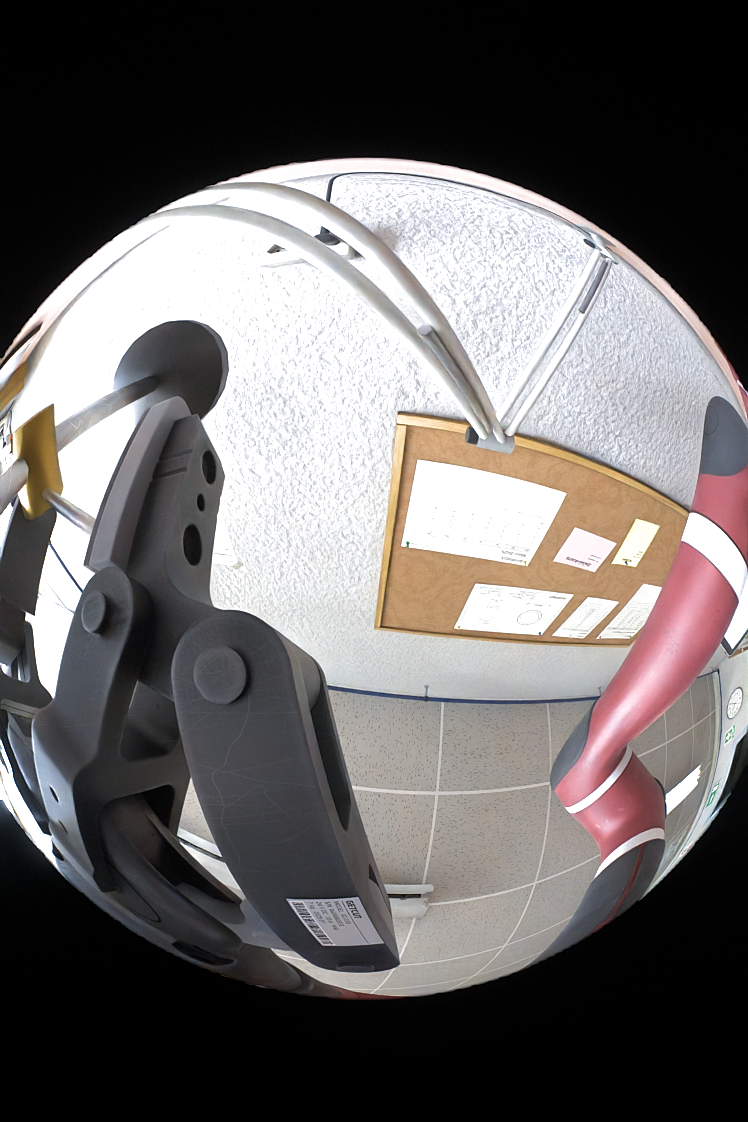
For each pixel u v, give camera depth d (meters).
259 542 0.714
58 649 1.263
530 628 0.824
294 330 0.341
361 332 0.341
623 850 0.075
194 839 0.746
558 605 0.727
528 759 1.114
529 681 1.155
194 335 0.090
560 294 0.203
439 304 0.287
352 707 1.309
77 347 0.239
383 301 0.094
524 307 0.252
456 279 0.244
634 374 0.253
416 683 1.250
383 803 1.019
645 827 0.081
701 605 0.115
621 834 0.109
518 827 0.883
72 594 1.258
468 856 0.816
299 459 0.531
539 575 0.656
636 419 0.320
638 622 0.738
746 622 0.112
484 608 0.776
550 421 0.394
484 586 0.708
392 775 1.105
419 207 0.118
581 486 0.459
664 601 0.165
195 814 0.878
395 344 0.352
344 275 0.072
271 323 0.330
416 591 0.760
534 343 0.298
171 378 0.098
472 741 1.200
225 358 0.111
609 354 0.252
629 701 0.174
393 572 0.718
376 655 1.083
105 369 0.335
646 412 0.297
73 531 0.775
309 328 0.339
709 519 0.107
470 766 1.121
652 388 0.250
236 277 0.247
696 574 0.123
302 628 1.003
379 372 0.392
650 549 0.515
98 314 0.189
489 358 0.341
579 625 0.787
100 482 0.592
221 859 0.687
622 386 0.287
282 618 0.972
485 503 0.536
